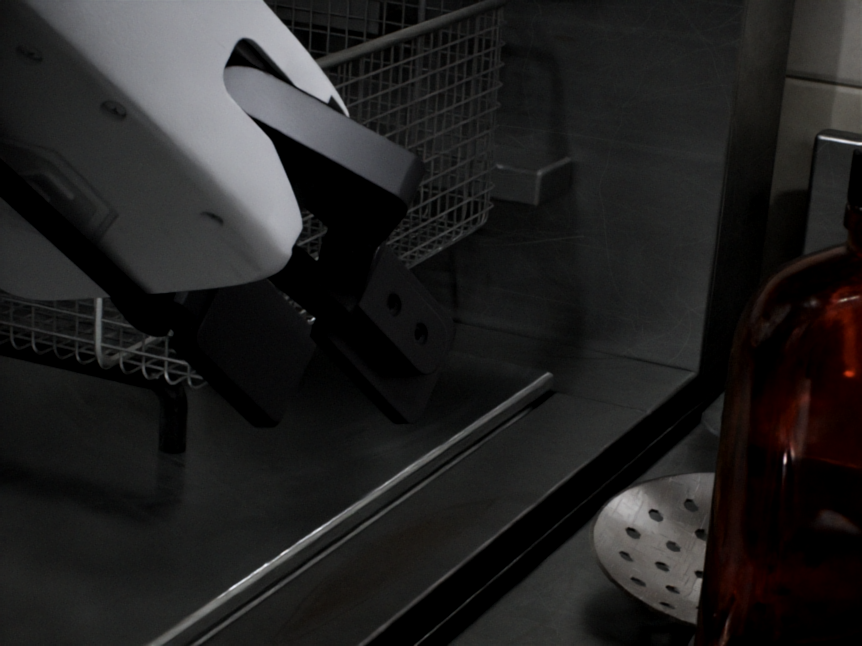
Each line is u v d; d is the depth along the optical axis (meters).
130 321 0.570
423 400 0.564
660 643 0.854
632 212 1.180
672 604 0.868
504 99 1.191
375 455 0.990
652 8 1.147
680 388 1.161
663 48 1.150
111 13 0.456
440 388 1.087
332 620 0.847
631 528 0.912
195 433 0.996
